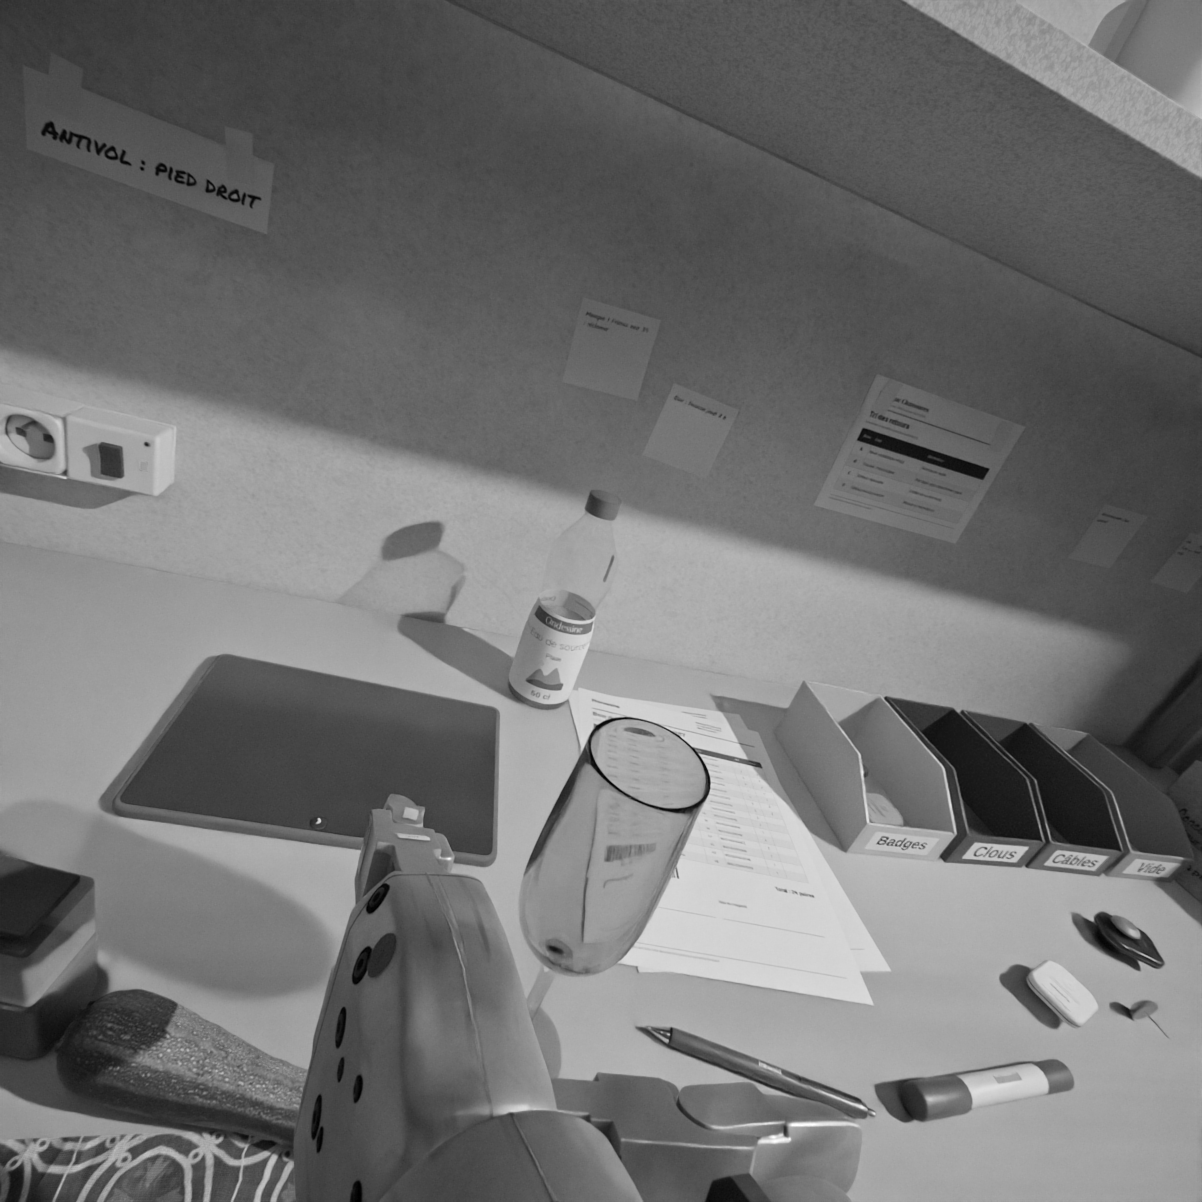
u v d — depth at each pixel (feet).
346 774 1.512
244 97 1.517
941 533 2.490
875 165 1.422
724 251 1.863
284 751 1.511
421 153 1.627
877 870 1.861
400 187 1.655
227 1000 1.054
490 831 1.502
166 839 1.260
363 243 1.702
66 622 1.689
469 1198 0.324
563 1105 0.473
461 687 1.998
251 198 1.611
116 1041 0.863
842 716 2.356
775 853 1.777
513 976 0.498
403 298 1.782
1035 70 0.866
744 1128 0.498
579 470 2.117
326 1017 0.545
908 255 1.957
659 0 1.027
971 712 2.476
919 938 1.676
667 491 2.207
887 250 1.939
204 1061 0.884
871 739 2.328
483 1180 0.332
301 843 1.349
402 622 2.208
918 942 1.662
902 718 2.258
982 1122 1.288
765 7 0.932
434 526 2.126
